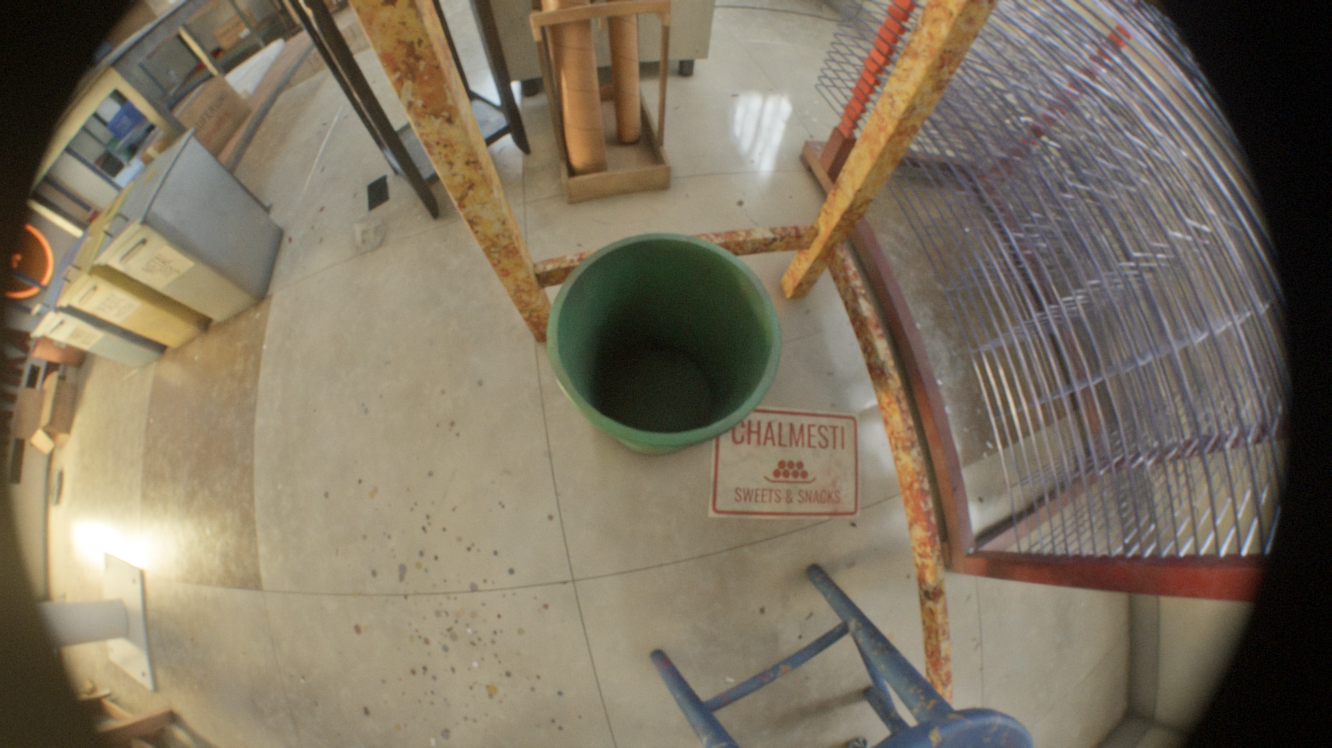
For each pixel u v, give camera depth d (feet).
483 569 2.006
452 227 2.639
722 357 1.936
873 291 2.510
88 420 2.122
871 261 2.386
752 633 1.919
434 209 2.580
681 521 2.098
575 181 2.471
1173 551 1.352
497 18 2.144
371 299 2.478
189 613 1.688
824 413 2.261
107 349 1.750
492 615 1.932
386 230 2.659
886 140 1.147
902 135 1.113
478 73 3.315
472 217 1.245
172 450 2.099
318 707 1.632
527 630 1.915
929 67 0.791
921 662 1.805
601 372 2.135
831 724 1.722
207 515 1.966
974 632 1.831
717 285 1.585
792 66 3.374
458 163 0.998
